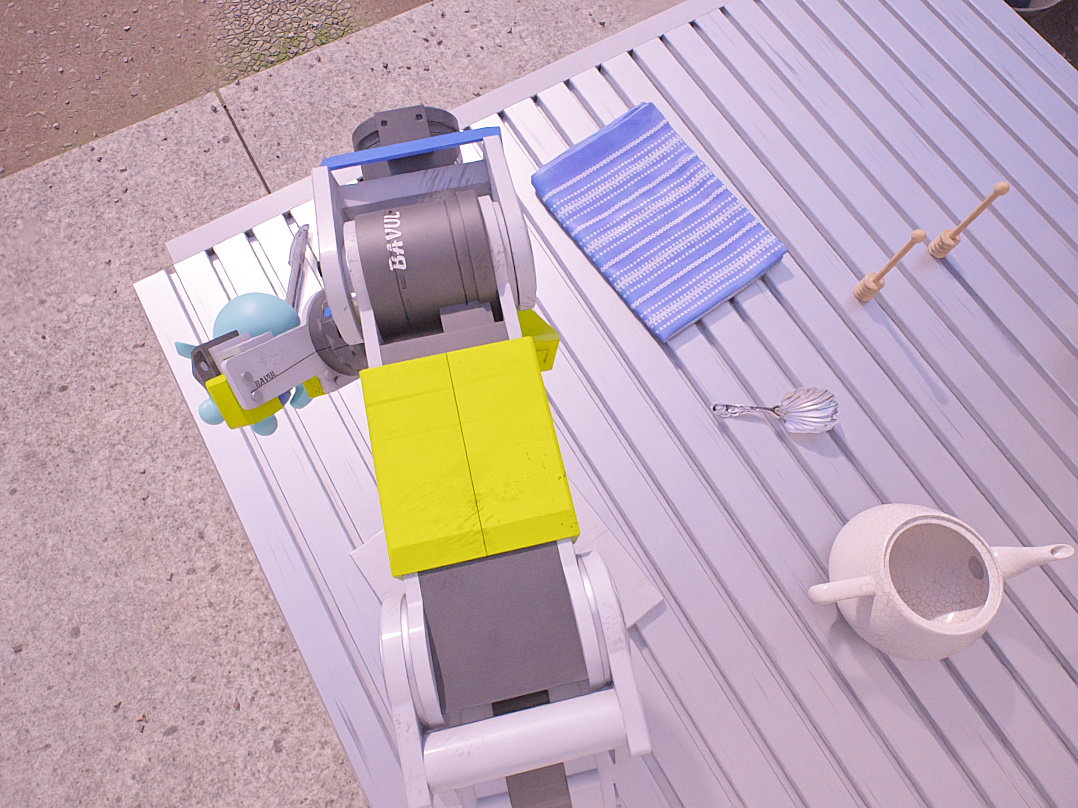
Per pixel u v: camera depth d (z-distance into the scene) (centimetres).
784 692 58.7
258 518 63.0
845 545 57.9
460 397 25.0
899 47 81.0
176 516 146.2
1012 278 71.5
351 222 27.3
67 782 130.2
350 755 56.9
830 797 56.1
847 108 78.1
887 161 75.9
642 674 59.0
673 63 80.0
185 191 171.9
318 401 66.6
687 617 61.1
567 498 23.9
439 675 22.4
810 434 65.9
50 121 178.4
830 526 63.1
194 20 189.3
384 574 60.7
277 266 71.3
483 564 23.5
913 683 58.9
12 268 164.7
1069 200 74.4
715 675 60.1
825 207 73.9
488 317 26.7
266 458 64.8
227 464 64.6
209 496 147.6
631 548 62.4
